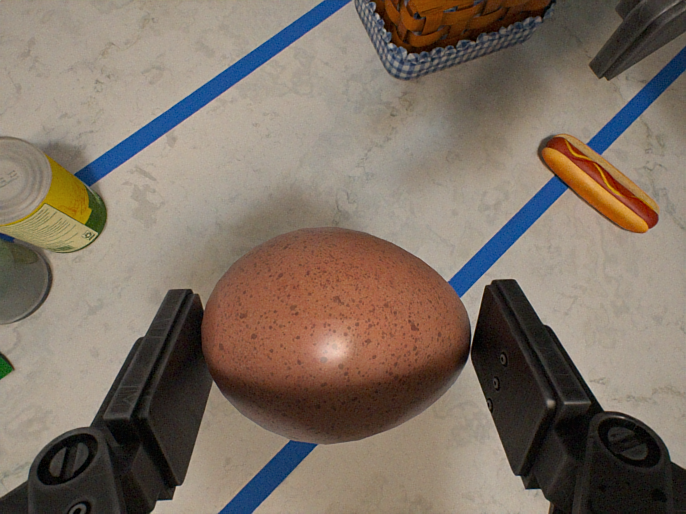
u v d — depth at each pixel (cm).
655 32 9.4
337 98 48.9
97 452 7.4
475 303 44.6
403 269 10.3
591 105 51.8
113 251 42.5
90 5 48.7
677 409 44.0
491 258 46.0
